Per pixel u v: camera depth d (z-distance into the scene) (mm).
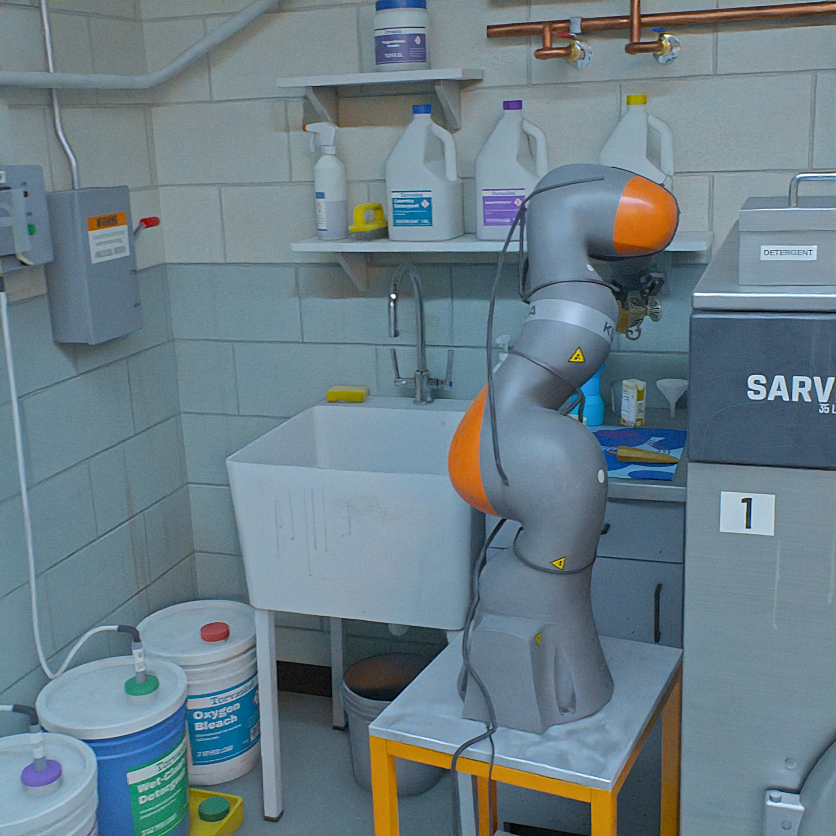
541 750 1569
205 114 2817
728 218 2477
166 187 2904
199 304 2961
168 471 3016
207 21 2752
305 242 2617
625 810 2309
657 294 2570
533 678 1589
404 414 2718
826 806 1322
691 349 1272
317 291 2842
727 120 2427
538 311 1666
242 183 2832
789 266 1272
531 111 2556
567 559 1600
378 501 2260
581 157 2546
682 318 2565
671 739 1864
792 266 1271
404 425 2724
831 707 1338
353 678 2771
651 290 2331
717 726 1391
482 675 1623
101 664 2534
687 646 1377
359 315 2821
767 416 1263
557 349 1634
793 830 1355
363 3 2617
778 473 1288
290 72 2717
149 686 2359
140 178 2828
